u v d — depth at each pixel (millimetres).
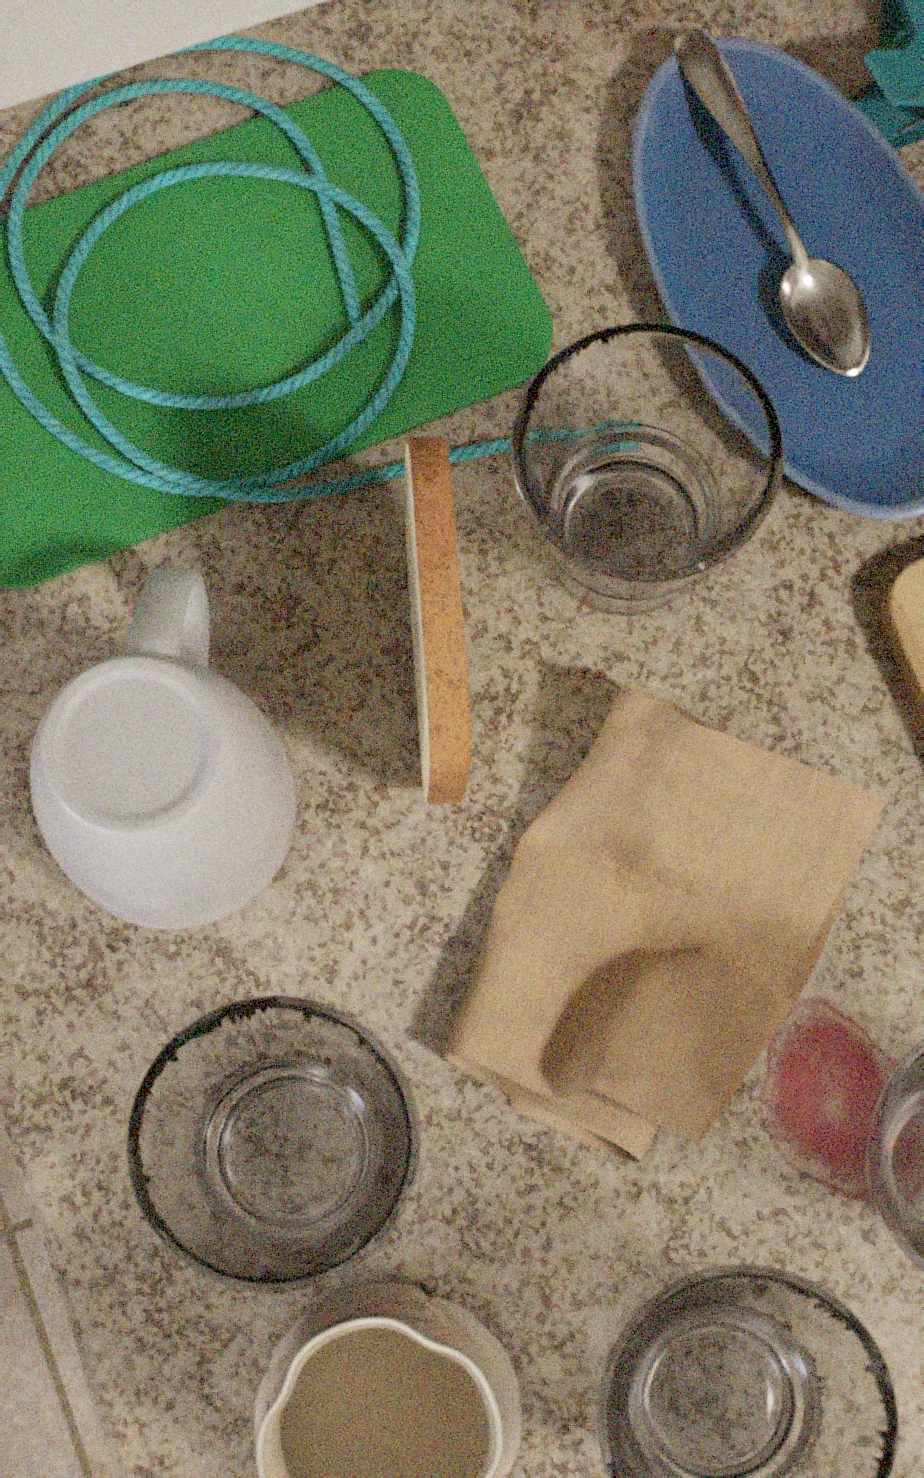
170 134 806
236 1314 714
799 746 756
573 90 810
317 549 771
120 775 650
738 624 766
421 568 654
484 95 810
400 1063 732
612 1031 707
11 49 292
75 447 770
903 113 802
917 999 737
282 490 767
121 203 790
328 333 785
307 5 308
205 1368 710
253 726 680
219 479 772
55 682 760
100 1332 712
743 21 817
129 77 811
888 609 751
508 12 817
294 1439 693
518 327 785
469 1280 716
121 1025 734
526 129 807
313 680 761
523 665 762
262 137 801
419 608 662
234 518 773
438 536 656
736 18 817
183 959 739
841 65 813
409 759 755
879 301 786
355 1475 694
